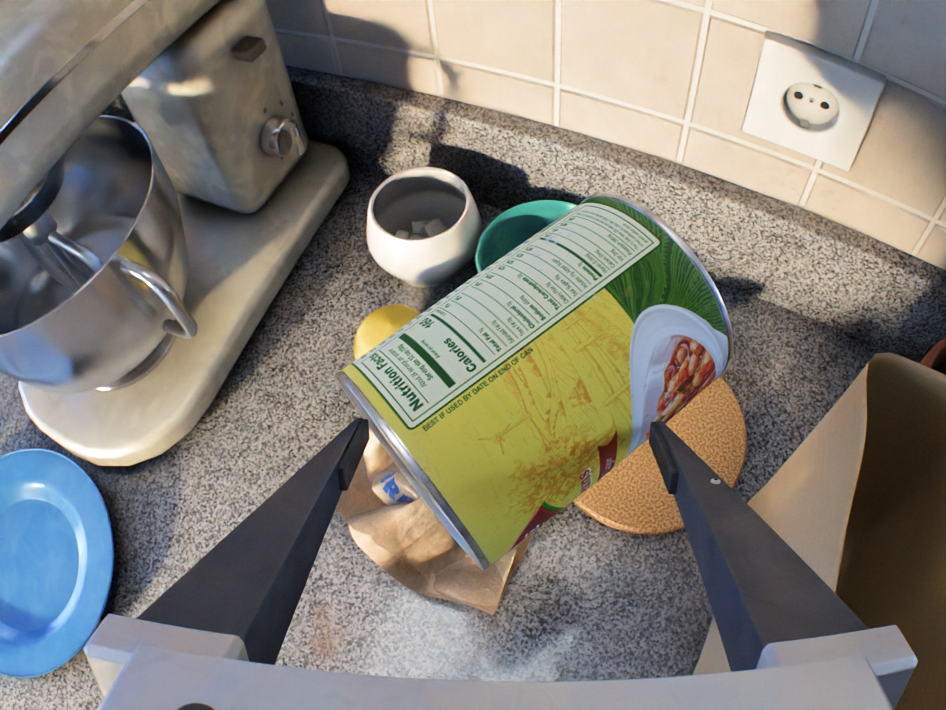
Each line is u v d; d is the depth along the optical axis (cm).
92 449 49.4
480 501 18.4
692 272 19.9
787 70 37.8
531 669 42.9
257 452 52.3
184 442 53.1
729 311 55.3
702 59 41.8
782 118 41.1
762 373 52.3
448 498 18.1
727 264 54.2
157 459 52.5
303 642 44.8
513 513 19.1
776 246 49.8
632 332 19.4
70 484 50.0
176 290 47.2
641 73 45.2
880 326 50.4
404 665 43.7
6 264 49.6
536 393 18.7
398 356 19.8
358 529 41.8
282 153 55.2
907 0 30.0
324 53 57.3
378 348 20.8
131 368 46.7
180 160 54.7
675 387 20.4
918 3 29.7
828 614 10.7
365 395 19.1
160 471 52.0
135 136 46.4
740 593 11.7
